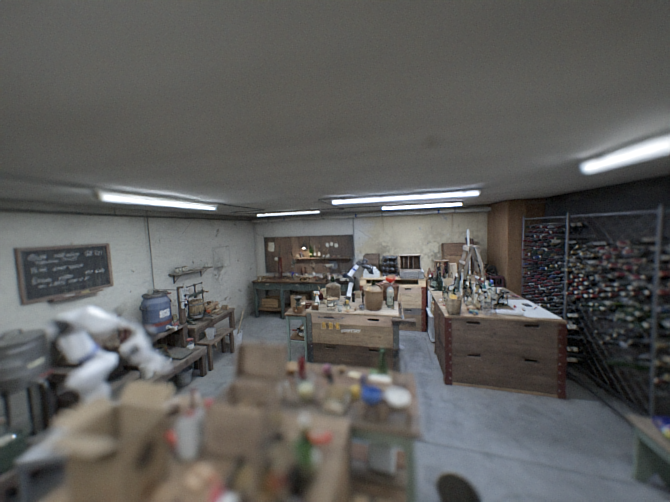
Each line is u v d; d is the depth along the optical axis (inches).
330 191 93.72
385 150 45.30
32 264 94.92
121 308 123.82
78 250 107.53
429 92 25.96
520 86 25.78
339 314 127.31
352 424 57.89
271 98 25.98
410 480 56.95
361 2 15.45
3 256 89.09
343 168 57.99
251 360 58.95
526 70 23.17
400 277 180.57
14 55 19.65
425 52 20.00
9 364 78.53
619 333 92.89
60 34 17.64
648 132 43.01
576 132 40.52
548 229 135.11
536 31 18.64
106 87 23.53
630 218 99.63
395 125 34.14
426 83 24.30
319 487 42.08
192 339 133.61
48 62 20.36
